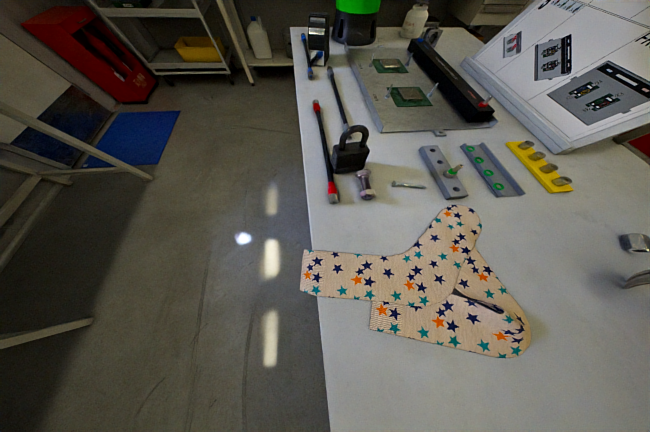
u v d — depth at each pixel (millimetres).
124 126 1415
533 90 333
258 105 1616
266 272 913
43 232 977
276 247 978
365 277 190
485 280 192
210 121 1484
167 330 781
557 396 150
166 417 654
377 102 350
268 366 733
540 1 338
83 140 1274
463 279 192
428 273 194
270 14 1558
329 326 169
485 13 1343
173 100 1611
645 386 155
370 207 235
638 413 147
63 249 936
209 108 1570
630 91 247
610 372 159
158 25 1554
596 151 305
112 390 683
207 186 1162
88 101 1333
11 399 663
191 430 640
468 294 181
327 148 280
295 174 1235
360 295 181
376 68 416
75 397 671
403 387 150
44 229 985
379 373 154
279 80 1840
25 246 937
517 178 269
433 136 311
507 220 232
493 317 159
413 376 153
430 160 266
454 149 296
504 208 242
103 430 633
